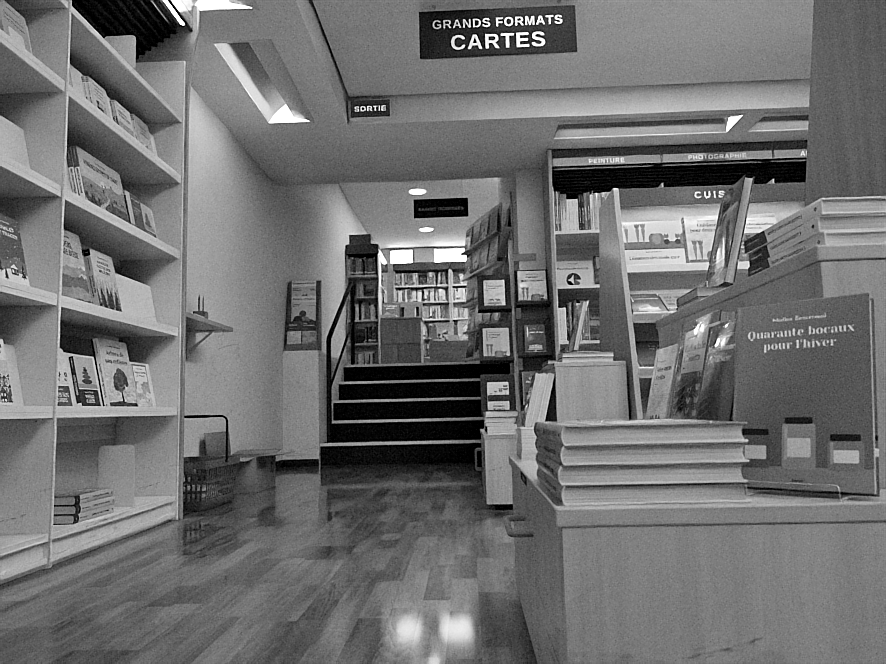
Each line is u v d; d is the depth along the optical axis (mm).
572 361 3134
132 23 2941
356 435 5954
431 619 1440
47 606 1609
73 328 2639
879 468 855
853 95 1341
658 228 3380
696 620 740
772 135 4849
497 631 1352
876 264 882
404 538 2358
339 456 5662
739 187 1471
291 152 4954
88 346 2747
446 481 4194
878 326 874
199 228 3987
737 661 734
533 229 5342
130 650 1292
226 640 1337
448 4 3497
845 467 775
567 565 752
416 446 5646
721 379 1034
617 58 4081
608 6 3547
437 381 6532
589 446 778
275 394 5471
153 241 2765
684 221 3404
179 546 2310
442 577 1798
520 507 1367
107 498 2398
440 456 5630
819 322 841
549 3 3509
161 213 3037
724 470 773
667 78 4346
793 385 840
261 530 2588
